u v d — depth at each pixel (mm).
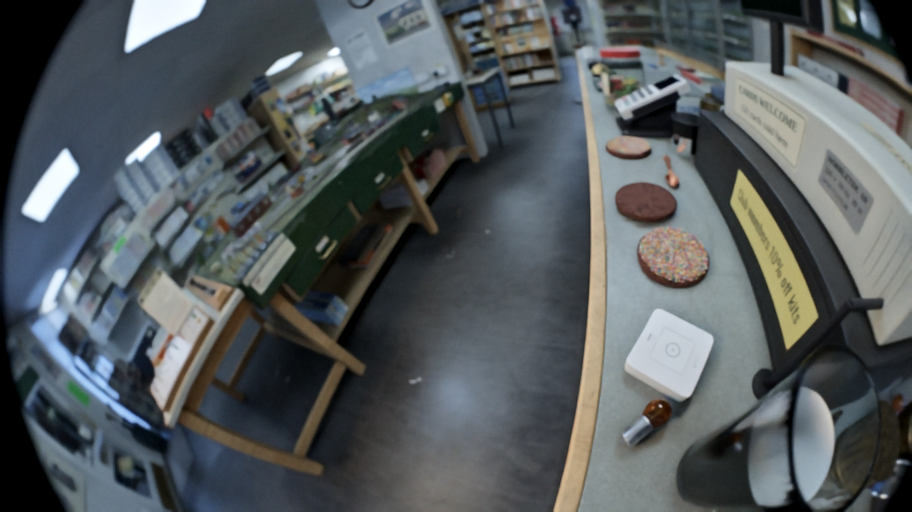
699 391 165
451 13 4033
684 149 363
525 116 3408
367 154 1308
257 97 2357
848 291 65
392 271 1915
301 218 992
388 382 1309
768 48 862
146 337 2022
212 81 1790
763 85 141
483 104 4081
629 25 3304
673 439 150
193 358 566
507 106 2995
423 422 1114
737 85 195
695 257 236
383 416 1180
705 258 230
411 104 1993
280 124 2640
